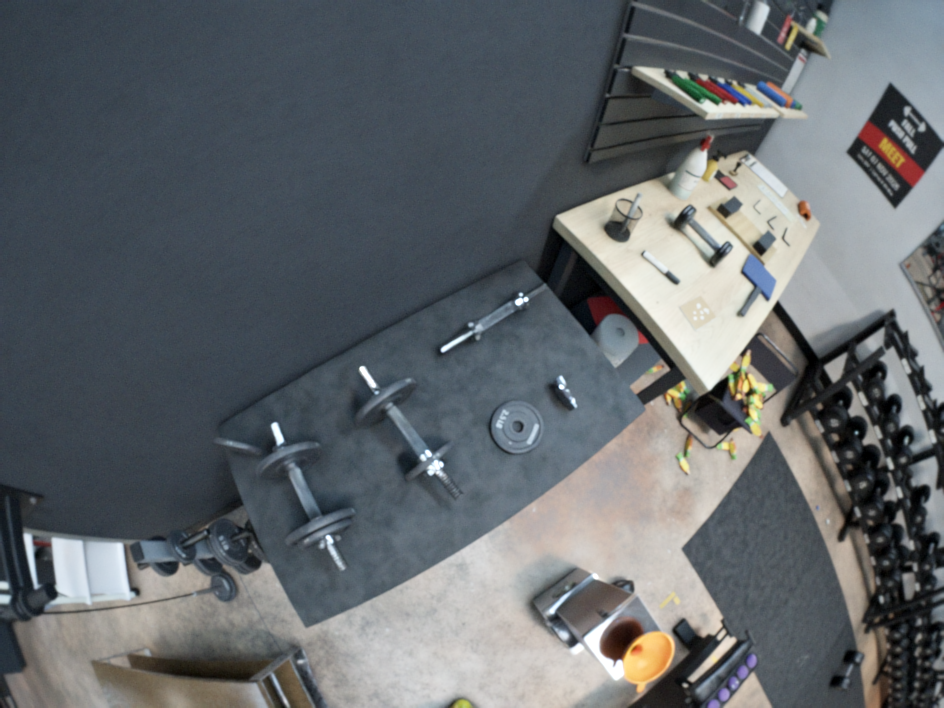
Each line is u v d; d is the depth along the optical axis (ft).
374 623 3.736
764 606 3.431
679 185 3.068
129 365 1.423
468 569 4.146
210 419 2.348
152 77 0.584
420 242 2.274
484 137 1.775
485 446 2.483
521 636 3.695
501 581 4.072
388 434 2.503
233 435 2.431
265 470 1.948
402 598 3.930
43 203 0.535
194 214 1.147
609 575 4.059
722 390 4.298
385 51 1.058
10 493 0.905
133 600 3.210
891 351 3.249
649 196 3.166
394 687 3.276
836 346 4.750
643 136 2.427
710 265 2.774
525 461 2.437
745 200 3.418
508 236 2.818
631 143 2.449
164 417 1.944
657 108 2.155
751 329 2.469
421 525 2.223
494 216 2.483
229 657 3.155
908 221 2.041
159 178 0.906
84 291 0.936
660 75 1.628
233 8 0.575
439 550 2.149
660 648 2.093
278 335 2.157
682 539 4.224
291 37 0.803
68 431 1.275
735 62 1.967
